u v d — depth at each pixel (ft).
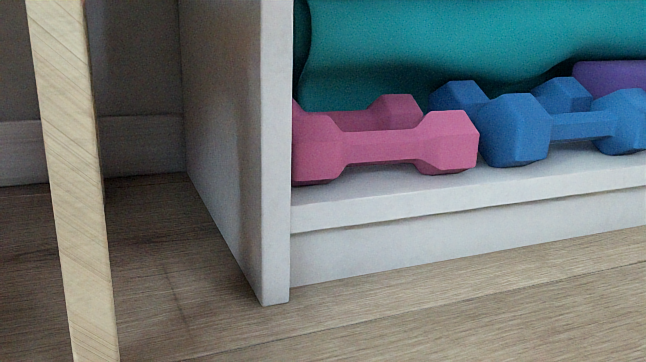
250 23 1.052
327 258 1.290
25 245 1.437
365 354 1.040
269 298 1.183
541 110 1.422
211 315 1.150
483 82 1.767
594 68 1.917
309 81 1.470
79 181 0.689
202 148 1.695
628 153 1.666
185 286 1.262
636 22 1.973
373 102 1.601
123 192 1.851
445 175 1.397
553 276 1.375
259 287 1.187
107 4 1.840
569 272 1.399
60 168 0.676
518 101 1.425
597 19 1.881
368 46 1.429
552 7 1.780
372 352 1.047
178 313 1.153
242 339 1.072
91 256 0.721
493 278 1.353
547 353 1.064
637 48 2.053
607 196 1.621
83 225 0.706
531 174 1.433
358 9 1.434
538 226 1.544
